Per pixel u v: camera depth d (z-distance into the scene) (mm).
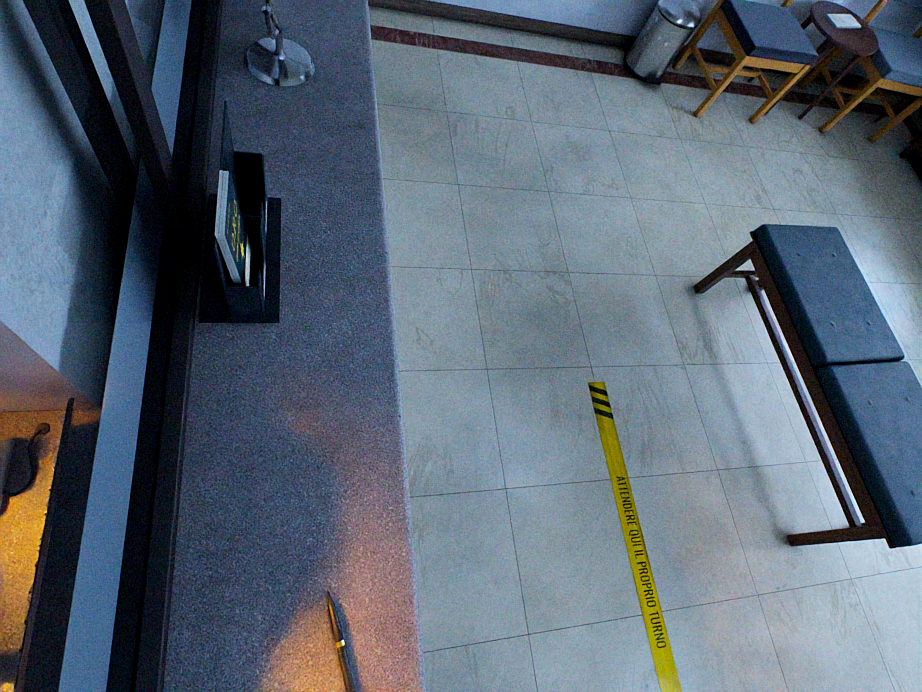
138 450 681
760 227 2076
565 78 2891
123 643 595
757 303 2318
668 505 1957
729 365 2315
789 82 2900
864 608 1977
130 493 658
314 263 882
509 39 2914
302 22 1120
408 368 1931
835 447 1839
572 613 1709
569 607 1715
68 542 637
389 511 744
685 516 1955
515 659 1611
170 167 664
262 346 799
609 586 1776
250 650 636
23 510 639
